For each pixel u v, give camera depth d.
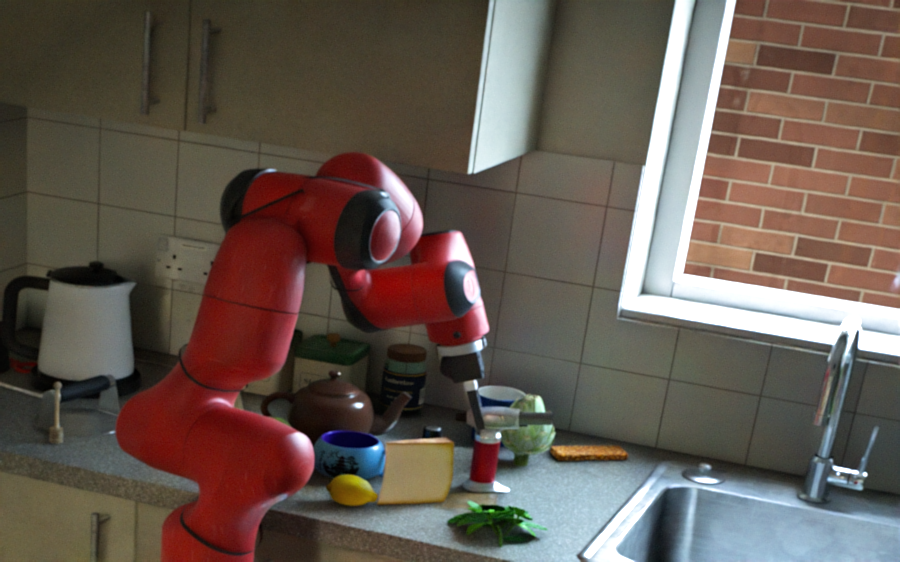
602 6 2.602
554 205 2.753
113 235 3.054
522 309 2.848
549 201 2.753
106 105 2.614
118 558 2.639
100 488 2.544
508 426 2.550
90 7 2.554
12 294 2.818
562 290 2.810
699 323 2.763
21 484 2.642
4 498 2.665
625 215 2.720
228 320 1.931
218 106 2.551
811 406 2.750
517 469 2.710
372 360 2.984
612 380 2.848
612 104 2.660
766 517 2.692
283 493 1.963
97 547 2.594
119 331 2.833
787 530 2.688
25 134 3.020
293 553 2.524
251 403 2.898
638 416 2.859
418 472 2.500
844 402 2.618
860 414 2.728
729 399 2.792
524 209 2.773
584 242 2.762
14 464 2.580
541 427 2.671
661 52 2.602
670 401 2.828
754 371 2.758
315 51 2.464
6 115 2.951
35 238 3.112
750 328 2.743
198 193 2.961
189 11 2.504
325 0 2.426
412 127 2.463
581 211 2.742
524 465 2.727
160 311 3.087
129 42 2.556
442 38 2.392
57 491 2.624
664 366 2.806
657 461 2.809
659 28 2.587
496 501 2.567
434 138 2.459
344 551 2.492
